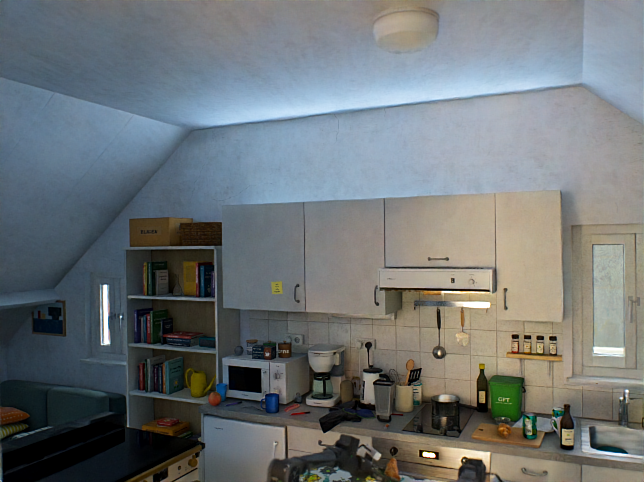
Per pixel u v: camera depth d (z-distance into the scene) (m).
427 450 2.802
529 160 3.134
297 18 2.064
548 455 2.546
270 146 3.820
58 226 4.013
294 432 3.109
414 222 3.074
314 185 3.686
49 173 3.494
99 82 2.831
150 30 2.154
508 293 2.872
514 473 2.627
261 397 3.408
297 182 3.737
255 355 3.481
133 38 2.234
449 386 3.322
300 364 3.517
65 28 2.113
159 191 4.219
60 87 2.904
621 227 2.998
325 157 3.652
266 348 3.452
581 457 2.488
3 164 3.185
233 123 3.862
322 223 3.302
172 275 4.160
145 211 4.277
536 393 3.120
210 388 4.028
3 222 3.597
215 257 3.684
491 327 3.220
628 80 2.396
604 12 1.903
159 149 4.019
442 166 3.337
